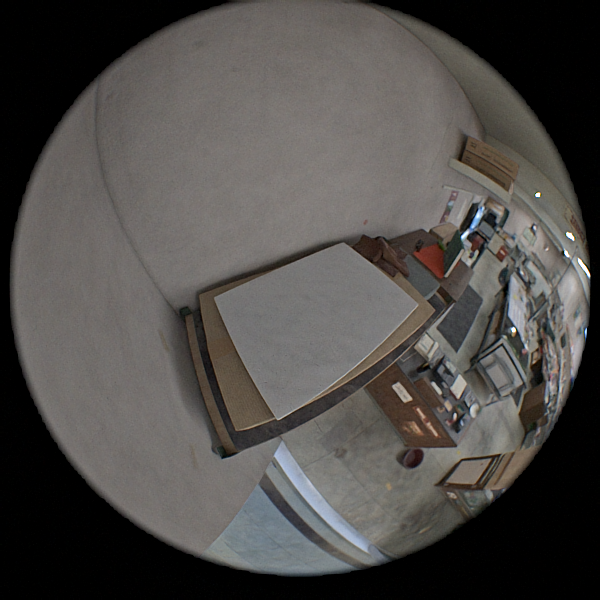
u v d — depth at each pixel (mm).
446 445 720
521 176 517
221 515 97
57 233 63
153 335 327
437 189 878
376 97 327
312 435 1494
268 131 327
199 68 124
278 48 143
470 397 864
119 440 75
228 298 475
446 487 525
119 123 114
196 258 473
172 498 65
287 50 154
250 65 169
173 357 387
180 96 162
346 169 511
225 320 428
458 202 1255
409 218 931
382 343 418
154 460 106
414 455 1155
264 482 1064
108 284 199
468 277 782
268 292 494
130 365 194
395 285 528
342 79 259
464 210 1556
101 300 169
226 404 308
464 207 1483
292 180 461
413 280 618
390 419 1459
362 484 1017
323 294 496
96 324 141
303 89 265
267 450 718
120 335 198
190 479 136
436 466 941
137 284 322
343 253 623
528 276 2975
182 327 560
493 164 476
